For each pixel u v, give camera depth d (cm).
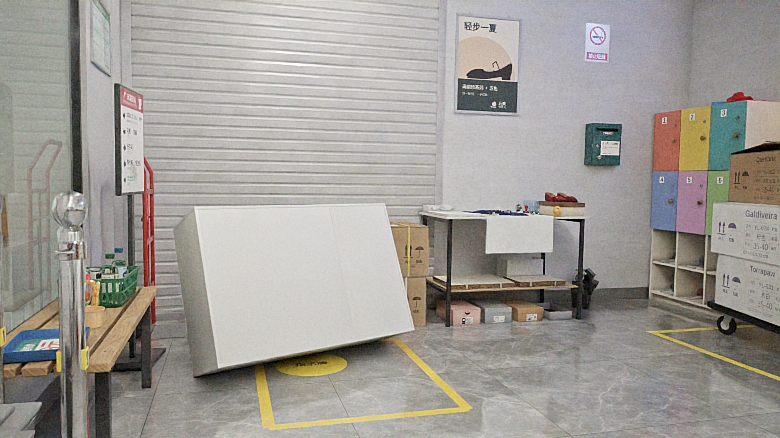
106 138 362.1
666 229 471.8
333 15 412.5
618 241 487.0
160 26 383.5
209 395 261.7
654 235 490.3
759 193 353.8
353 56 418.6
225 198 401.5
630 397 267.2
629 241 489.9
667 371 304.9
